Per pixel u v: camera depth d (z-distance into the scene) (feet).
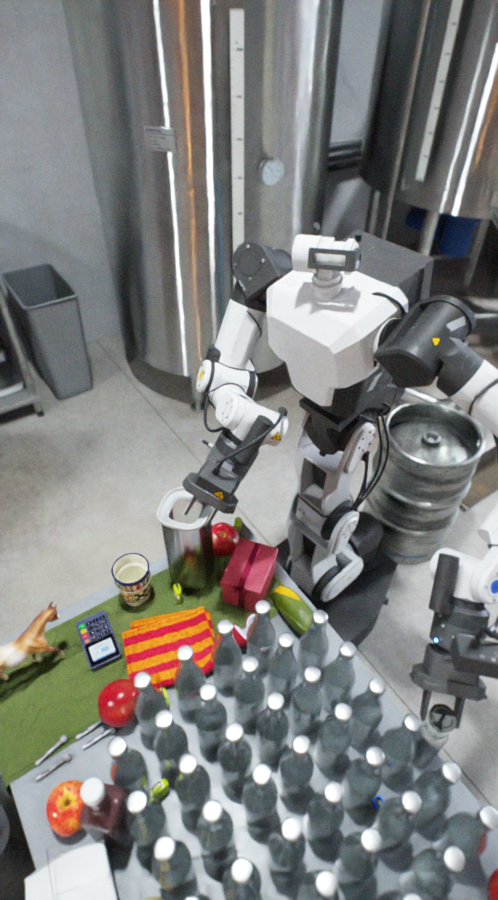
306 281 3.556
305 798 3.216
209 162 6.676
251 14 5.760
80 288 10.447
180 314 8.201
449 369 3.077
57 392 9.657
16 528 7.671
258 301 3.924
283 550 6.821
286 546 6.867
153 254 7.663
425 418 7.061
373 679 3.001
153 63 6.025
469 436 6.751
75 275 10.238
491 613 6.847
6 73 7.866
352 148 12.192
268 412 3.404
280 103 6.481
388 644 6.514
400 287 3.432
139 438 9.108
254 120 6.466
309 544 5.714
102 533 7.639
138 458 8.757
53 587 6.988
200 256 7.513
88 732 3.440
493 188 7.997
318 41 6.381
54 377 9.410
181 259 7.576
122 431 9.228
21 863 3.863
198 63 5.971
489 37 6.996
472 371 3.061
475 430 6.609
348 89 11.248
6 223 9.031
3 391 9.055
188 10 5.653
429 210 8.763
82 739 3.428
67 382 9.624
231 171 6.782
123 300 8.781
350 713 2.866
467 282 12.843
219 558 4.452
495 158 7.832
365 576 6.565
